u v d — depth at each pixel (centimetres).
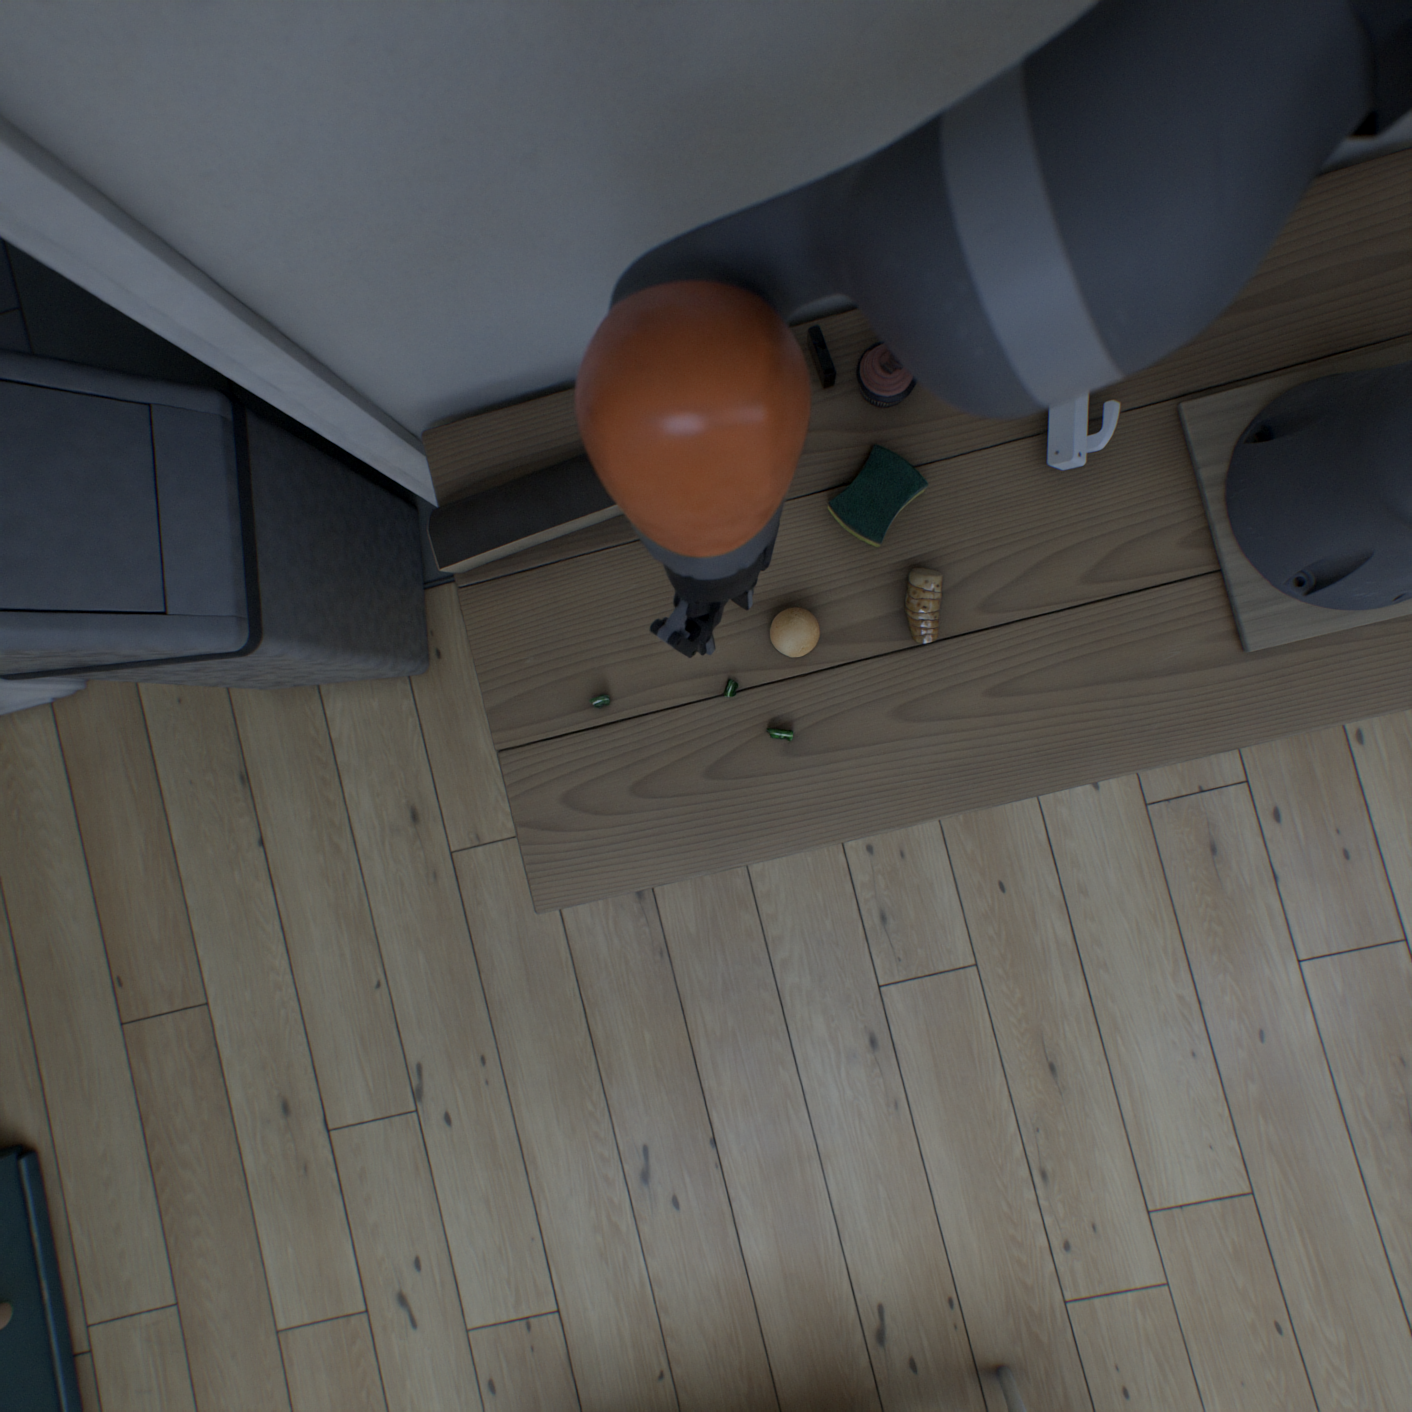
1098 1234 166.8
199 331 70.6
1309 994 164.5
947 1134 169.4
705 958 174.0
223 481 115.3
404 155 60.0
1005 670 94.2
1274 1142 164.6
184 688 184.2
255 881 182.1
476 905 178.1
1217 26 30.5
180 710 184.2
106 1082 183.8
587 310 86.2
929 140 36.0
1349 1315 163.0
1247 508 88.7
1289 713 91.7
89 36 46.9
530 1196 175.9
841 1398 170.1
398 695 180.3
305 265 68.9
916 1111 170.0
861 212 38.2
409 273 73.2
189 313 67.9
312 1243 179.4
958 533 94.9
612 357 43.2
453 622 179.7
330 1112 179.7
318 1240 179.3
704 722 96.7
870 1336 169.9
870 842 171.9
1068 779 93.4
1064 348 36.0
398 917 179.4
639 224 74.3
